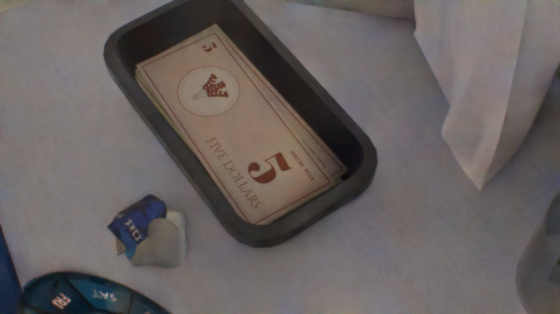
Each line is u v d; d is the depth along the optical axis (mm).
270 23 637
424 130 587
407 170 569
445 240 541
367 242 539
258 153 565
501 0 430
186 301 515
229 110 583
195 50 611
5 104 593
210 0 616
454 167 571
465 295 520
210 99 588
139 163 568
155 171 565
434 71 599
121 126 584
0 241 497
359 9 642
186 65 603
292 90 587
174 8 605
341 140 561
